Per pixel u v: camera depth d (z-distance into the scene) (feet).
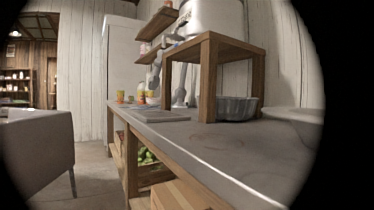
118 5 8.267
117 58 6.548
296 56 1.735
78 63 7.677
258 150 0.859
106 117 6.544
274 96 2.057
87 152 6.625
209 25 1.893
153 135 1.321
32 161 2.241
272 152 0.815
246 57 2.312
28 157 2.163
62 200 3.383
